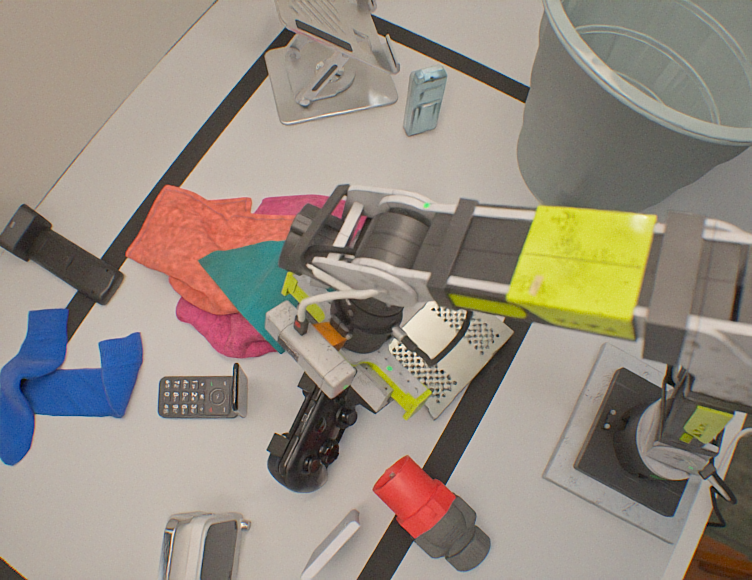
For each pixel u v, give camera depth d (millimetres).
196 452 661
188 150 798
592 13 668
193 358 699
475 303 358
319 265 417
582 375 695
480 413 679
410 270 378
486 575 616
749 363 271
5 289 726
